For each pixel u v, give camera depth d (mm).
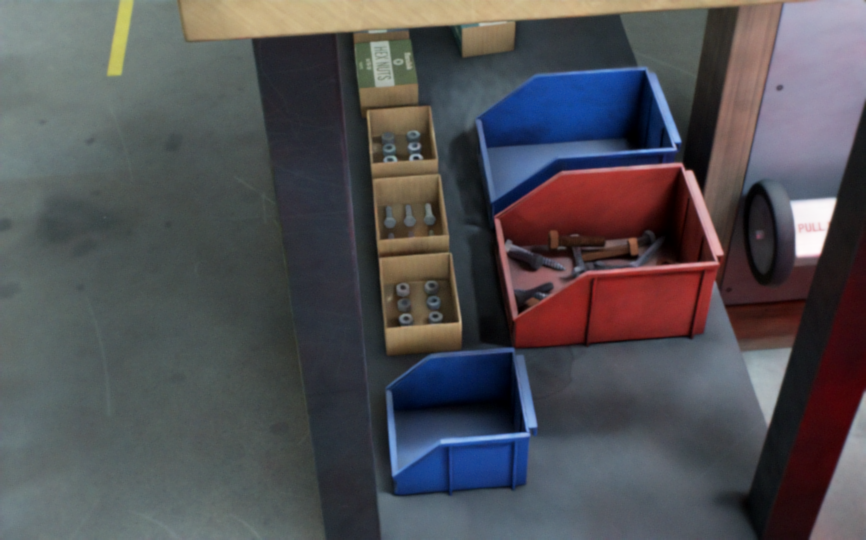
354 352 806
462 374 1098
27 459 1474
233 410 1522
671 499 1058
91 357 1590
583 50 1547
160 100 1990
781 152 1335
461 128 1438
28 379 1566
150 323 1632
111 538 1391
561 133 1394
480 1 586
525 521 1045
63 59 2080
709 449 1096
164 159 1881
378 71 1448
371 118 1409
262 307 1649
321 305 771
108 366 1579
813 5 1200
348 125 1447
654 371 1163
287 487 1437
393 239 1245
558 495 1064
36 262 1722
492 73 1516
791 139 1323
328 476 904
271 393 1540
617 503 1056
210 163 1871
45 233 1765
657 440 1104
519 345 1179
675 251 1267
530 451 1098
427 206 1325
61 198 1820
